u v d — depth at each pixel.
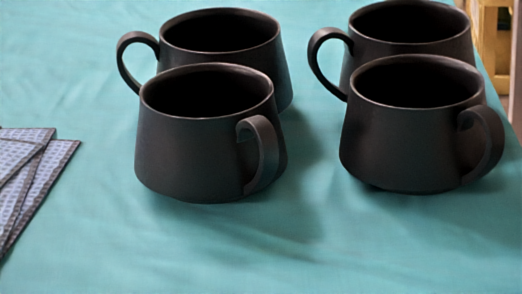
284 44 1.215
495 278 0.863
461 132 0.935
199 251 0.906
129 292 0.865
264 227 0.931
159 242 0.919
